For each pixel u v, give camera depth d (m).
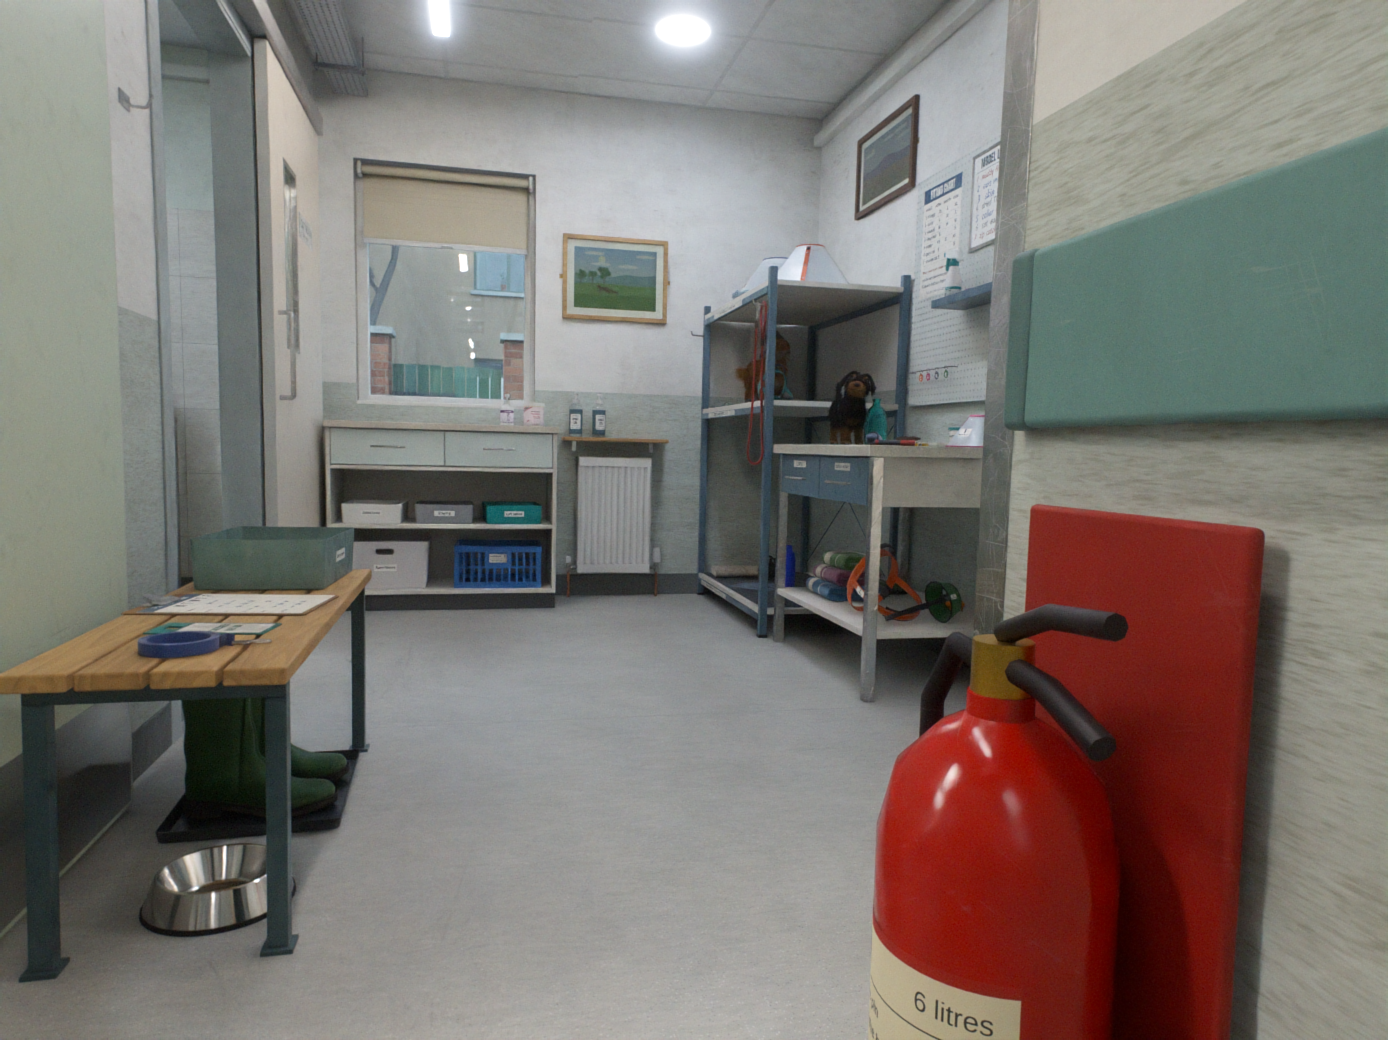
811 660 3.499
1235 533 0.543
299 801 1.943
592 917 1.560
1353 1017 0.500
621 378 4.839
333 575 2.131
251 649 1.462
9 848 1.469
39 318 1.559
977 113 3.411
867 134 4.319
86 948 1.445
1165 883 0.598
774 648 3.694
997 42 3.286
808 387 5.013
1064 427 0.739
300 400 3.769
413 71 4.446
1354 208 0.475
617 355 4.823
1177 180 0.623
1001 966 0.568
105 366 1.826
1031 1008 0.569
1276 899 0.546
